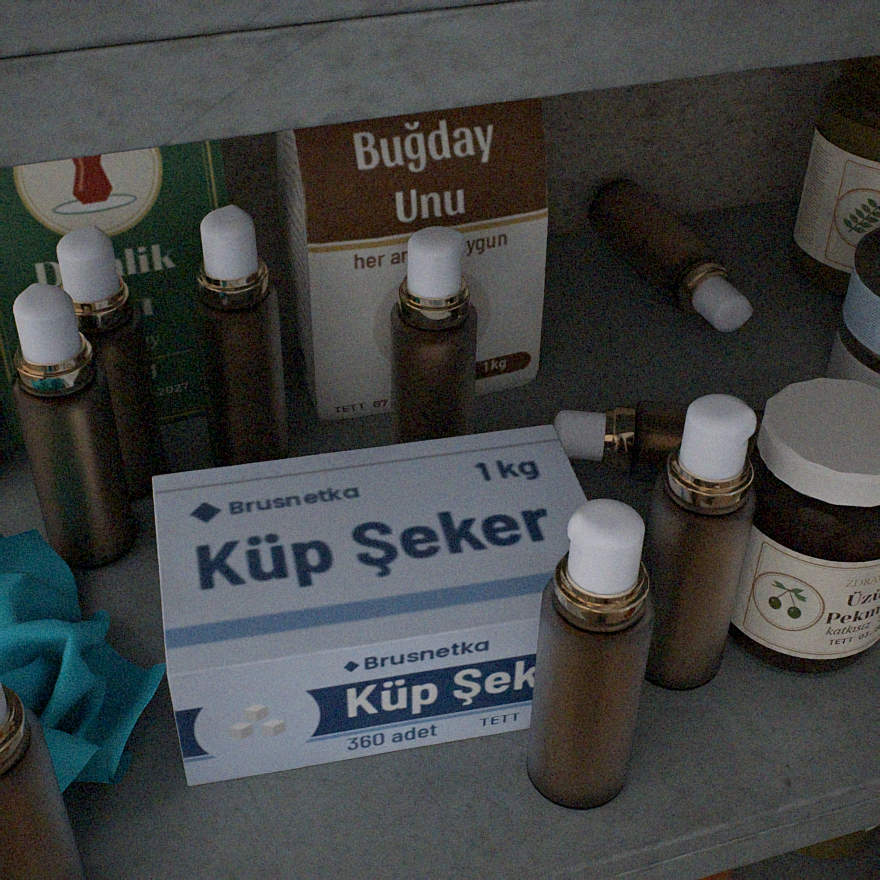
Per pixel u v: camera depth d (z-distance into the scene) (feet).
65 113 0.771
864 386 1.648
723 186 2.739
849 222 2.334
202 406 2.130
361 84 0.819
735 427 1.461
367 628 1.513
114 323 1.798
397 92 0.830
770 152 2.722
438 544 1.624
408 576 1.580
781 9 0.880
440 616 1.529
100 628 1.653
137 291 1.956
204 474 1.721
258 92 0.801
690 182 2.706
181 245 1.936
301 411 2.165
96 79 0.764
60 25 0.738
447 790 1.587
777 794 1.587
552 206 2.635
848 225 2.338
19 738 1.230
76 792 1.577
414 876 1.494
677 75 0.887
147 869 1.496
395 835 1.536
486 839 1.534
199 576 1.575
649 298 2.445
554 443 1.780
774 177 2.767
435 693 1.576
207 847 1.520
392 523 1.652
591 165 2.603
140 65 0.767
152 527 1.943
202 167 1.887
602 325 2.373
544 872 1.500
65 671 1.548
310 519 1.656
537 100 1.959
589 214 2.564
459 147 1.932
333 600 1.547
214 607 1.535
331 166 1.887
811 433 1.573
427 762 1.619
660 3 0.849
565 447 1.997
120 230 1.886
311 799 1.574
